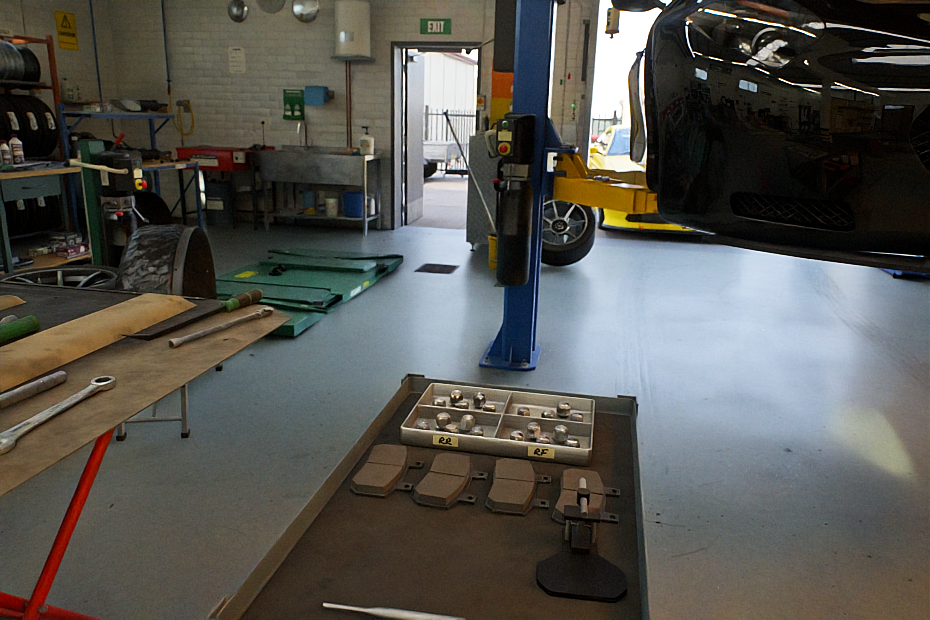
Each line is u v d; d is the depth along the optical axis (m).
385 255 6.214
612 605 0.748
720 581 2.110
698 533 2.353
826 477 2.754
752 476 2.745
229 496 2.496
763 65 1.517
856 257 1.526
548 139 3.621
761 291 5.807
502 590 0.767
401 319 4.717
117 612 1.908
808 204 1.645
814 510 2.515
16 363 1.148
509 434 1.137
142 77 8.517
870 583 2.120
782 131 1.506
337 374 3.691
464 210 10.284
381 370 3.767
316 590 0.758
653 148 2.899
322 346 4.126
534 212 3.658
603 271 6.401
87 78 8.118
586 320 4.819
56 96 6.883
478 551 0.835
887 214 1.467
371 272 5.683
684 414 3.311
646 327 4.695
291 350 4.041
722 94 1.601
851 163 1.448
